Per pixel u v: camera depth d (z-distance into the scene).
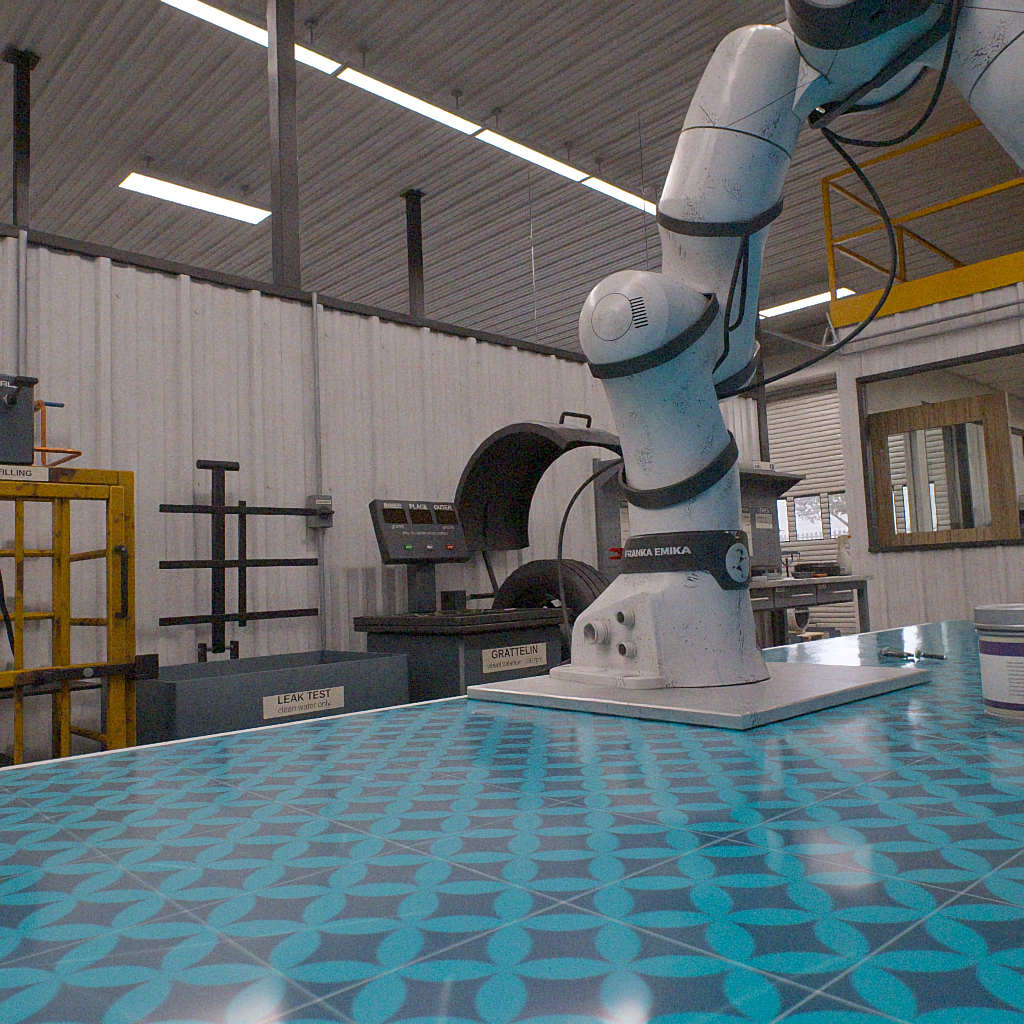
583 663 0.881
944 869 0.323
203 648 2.818
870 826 0.380
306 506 3.237
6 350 2.563
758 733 0.607
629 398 0.802
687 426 0.797
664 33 5.696
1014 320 5.674
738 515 0.823
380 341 3.547
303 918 0.303
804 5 0.708
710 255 0.837
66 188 7.472
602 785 0.477
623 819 0.408
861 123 6.934
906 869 0.325
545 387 4.219
